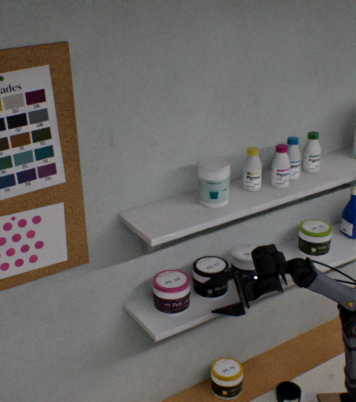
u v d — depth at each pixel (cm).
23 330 161.9
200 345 203.1
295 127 192.0
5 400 166.6
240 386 200.8
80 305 169.5
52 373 172.4
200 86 166.1
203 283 169.8
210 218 160.9
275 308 218.5
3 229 146.6
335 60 191.5
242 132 180.4
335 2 182.9
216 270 175.3
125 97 154.4
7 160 141.1
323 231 195.7
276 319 221.1
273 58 177.1
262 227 199.7
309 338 229.6
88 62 145.5
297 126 192.4
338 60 192.2
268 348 224.5
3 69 133.5
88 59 145.2
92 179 157.4
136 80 154.4
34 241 152.4
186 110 166.3
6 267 150.6
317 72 189.0
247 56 171.5
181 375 203.0
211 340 205.3
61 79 141.7
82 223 158.8
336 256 199.6
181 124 167.0
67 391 177.8
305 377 210.1
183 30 157.0
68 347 172.3
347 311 174.9
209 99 169.4
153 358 192.9
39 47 136.2
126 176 163.0
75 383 178.4
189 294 171.8
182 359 200.6
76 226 158.1
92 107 150.2
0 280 151.2
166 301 168.3
